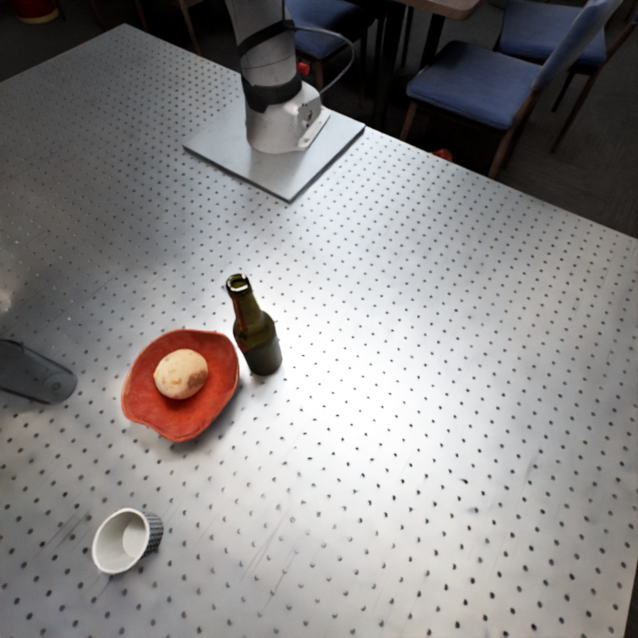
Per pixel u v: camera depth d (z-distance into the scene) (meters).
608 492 0.489
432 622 0.418
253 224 0.718
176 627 0.412
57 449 0.503
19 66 2.247
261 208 0.736
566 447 0.516
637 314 0.626
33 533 0.455
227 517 0.466
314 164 0.784
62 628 0.411
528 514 0.474
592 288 0.652
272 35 0.617
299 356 0.578
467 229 0.717
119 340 0.586
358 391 0.551
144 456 0.500
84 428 0.517
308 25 1.612
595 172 1.858
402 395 0.549
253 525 0.462
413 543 0.455
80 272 0.651
